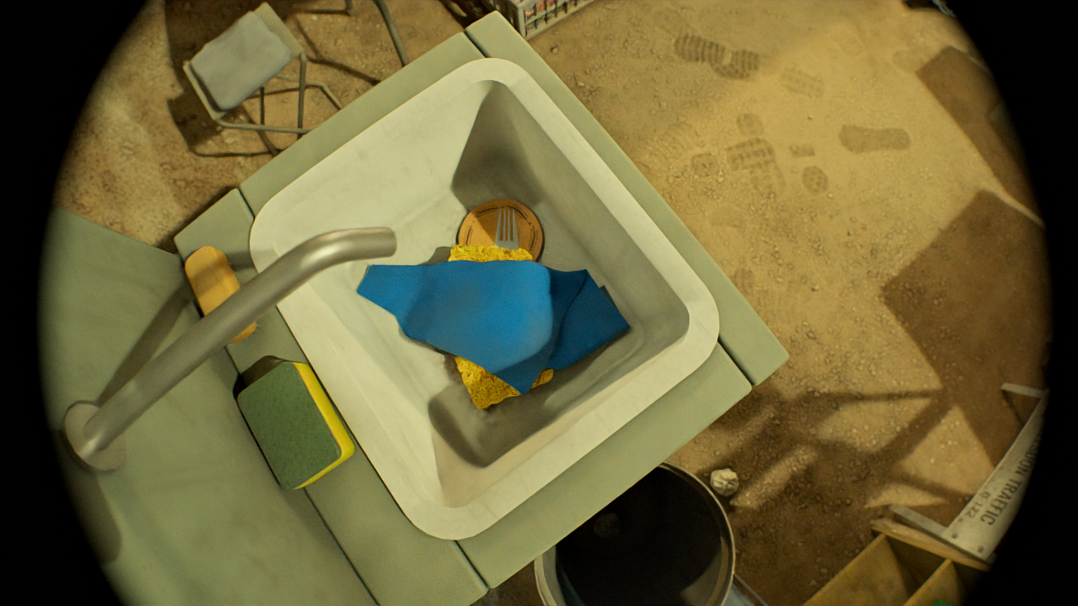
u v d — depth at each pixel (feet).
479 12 4.879
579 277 1.658
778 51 4.690
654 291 1.376
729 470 3.940
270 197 1.371
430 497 1.197
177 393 0.999
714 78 4.649
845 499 3.912
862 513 3.884
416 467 1.239
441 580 1.171
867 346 4.137
